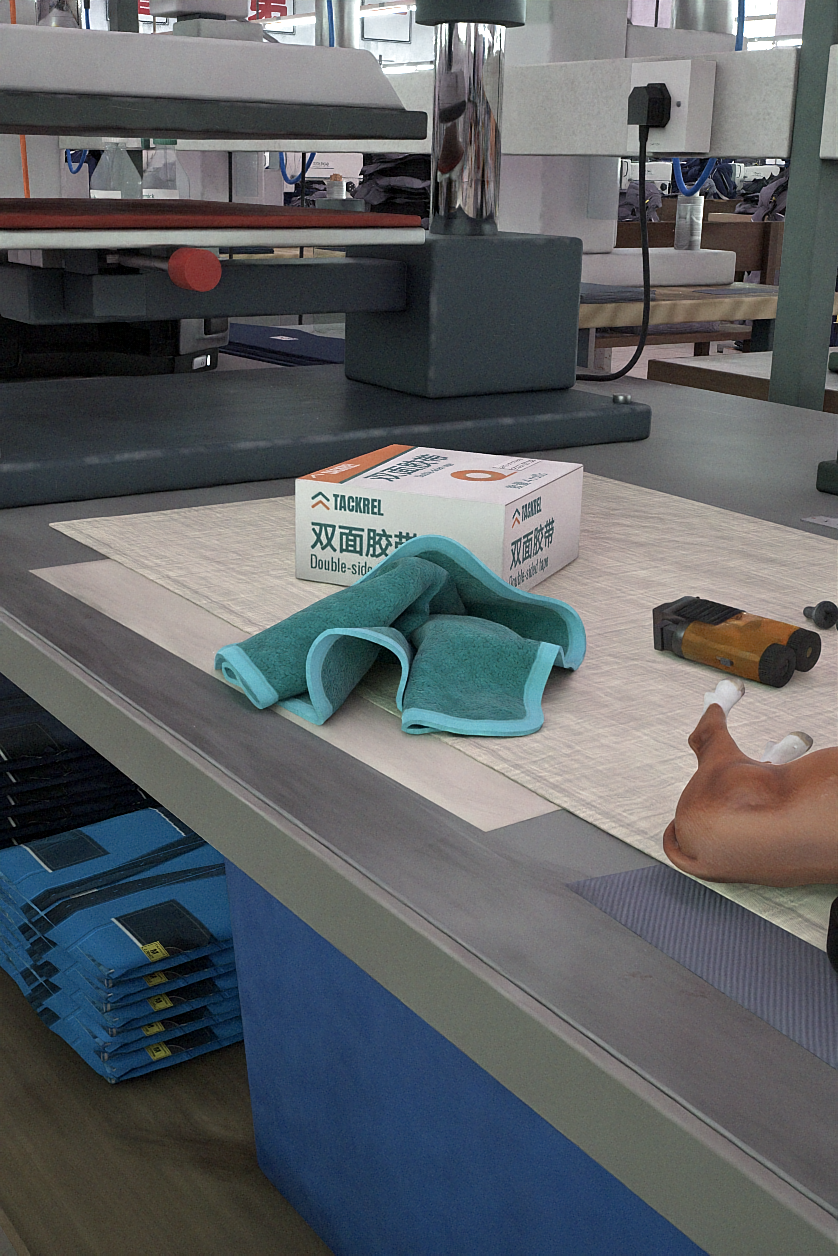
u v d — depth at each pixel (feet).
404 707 1.953
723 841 1.470
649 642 2.337
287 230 3.251
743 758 1.526
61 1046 4.183
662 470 3.699
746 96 4.773
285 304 3.867
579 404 4.052
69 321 3.556
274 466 3.460
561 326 4.247
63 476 3.176
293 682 2.017
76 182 12.883
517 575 2.529
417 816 1.704
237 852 1.777
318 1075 3.250
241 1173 3.676
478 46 4.015
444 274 3.978
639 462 3.794
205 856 4.509
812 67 4.563
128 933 4.038
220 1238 3.453
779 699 2.098
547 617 2.299
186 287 3.077
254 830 1.729
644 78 4.979
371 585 2.093
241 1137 3.811
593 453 3.899
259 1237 3.459
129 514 3.114
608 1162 1.254
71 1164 3.694
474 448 3.773
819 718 2.029
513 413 3.879
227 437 3.450
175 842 4.587
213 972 4.092
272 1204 3.569
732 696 1.610
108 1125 3.846
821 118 4.563
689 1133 1.162
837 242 4.722
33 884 4.338
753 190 34.714
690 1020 1.308
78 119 2.931
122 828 4.685
